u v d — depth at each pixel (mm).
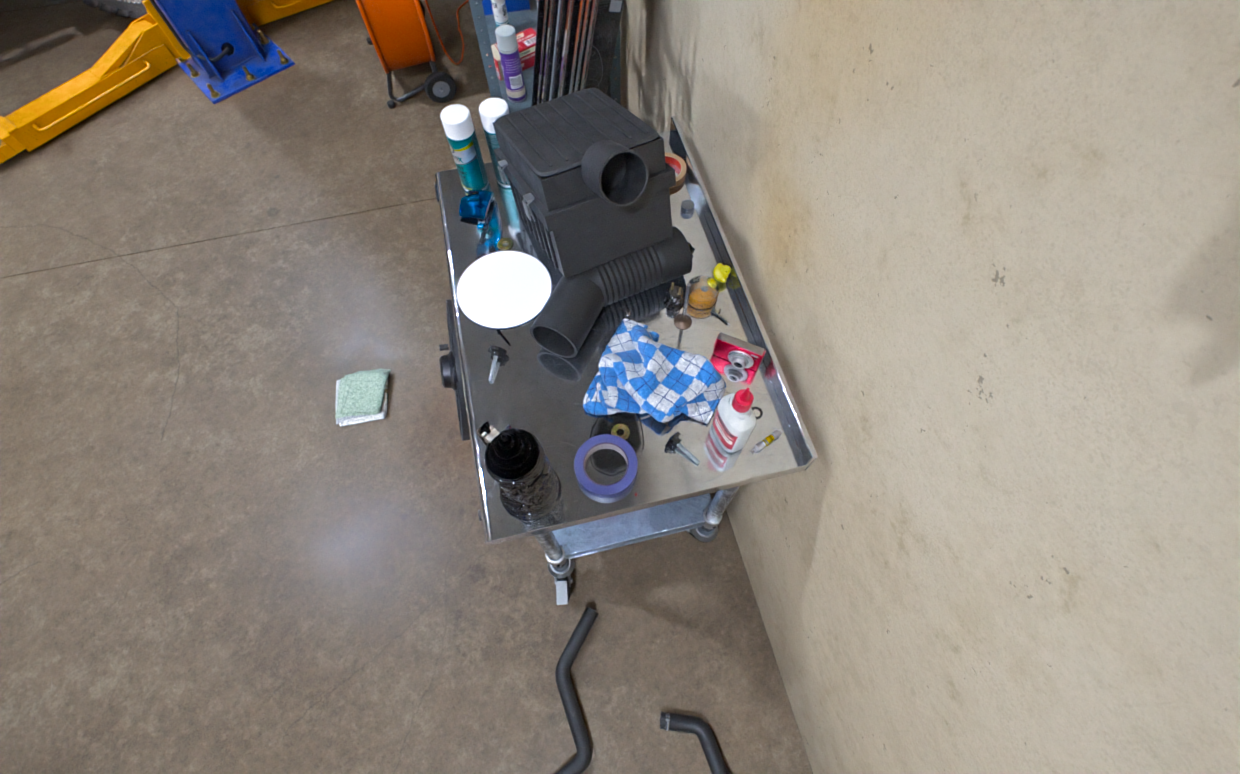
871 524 943
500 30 1812
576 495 1009
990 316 594
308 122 2757
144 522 1910
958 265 623
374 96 2834
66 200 2554
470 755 1608
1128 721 536
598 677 1690
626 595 1790
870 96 708
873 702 1088
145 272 2371
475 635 1745
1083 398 509
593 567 1828
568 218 998
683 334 1152
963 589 739
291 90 2861
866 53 697
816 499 1145
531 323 1168
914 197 669
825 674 1313
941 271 651
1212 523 426
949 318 655
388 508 1921
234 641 1746
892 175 699
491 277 1216
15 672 1715
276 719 1653
